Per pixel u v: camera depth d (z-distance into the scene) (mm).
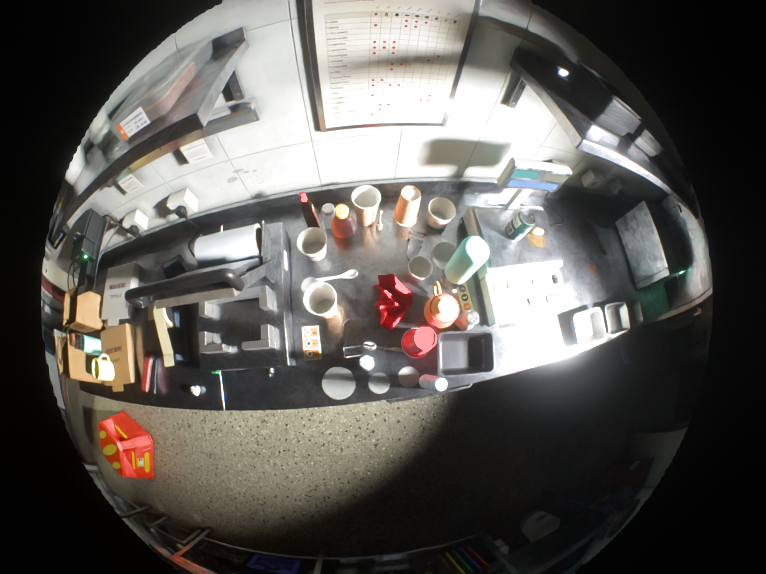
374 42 365
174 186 656
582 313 833
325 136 647
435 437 1593
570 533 756
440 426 1611
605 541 532
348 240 912
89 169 206
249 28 257
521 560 742
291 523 1385
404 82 484
